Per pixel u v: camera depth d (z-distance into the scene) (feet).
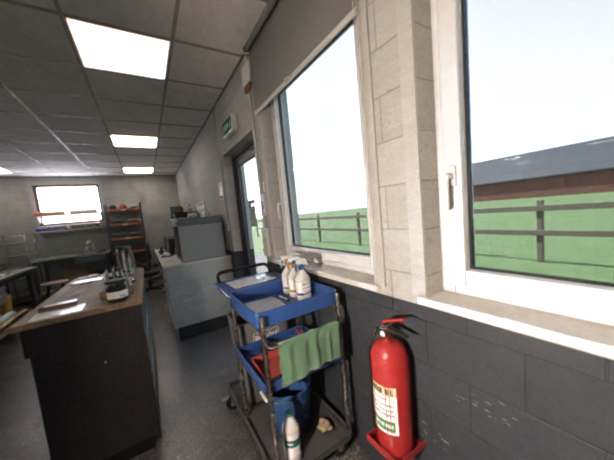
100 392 4.813
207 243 10.496
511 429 2.663
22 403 7.240
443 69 2.980
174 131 12.328
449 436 3.279
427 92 3.128
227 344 9.400
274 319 3.886
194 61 7.099
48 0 4.869
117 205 21.326
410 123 3.110
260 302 4.894
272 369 4.456
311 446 4.518
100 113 9.679
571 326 2.250
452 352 3.090
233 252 10.577
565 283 2.362
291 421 4.209
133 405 5.088
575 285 2.298
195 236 10.253
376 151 3.629
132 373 5.062
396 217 3.511
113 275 5.758
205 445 5.287
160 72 7.416
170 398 6.809
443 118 3.051
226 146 9.471
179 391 7.053
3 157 13.820
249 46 6.319
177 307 9.925
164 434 5.668
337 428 4.831
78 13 5.208
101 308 4.739
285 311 3.978
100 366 4.800
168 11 5.359
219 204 11.454
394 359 3.318
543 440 2.445
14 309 16.961
